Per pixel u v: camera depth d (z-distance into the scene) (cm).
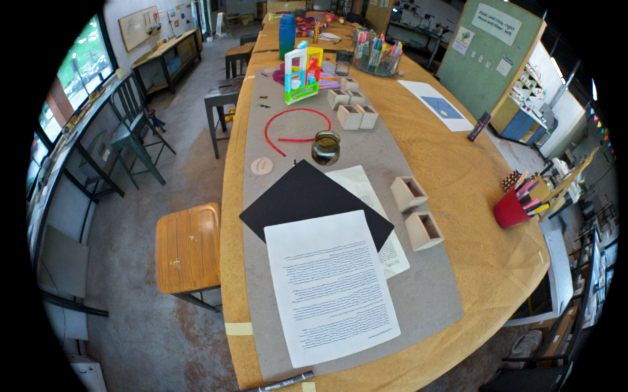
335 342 29.5
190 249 57.9
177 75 216.6
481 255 40.9
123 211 119.8
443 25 387.9
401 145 56.5
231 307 30.7
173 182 141.7
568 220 206.6
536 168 261.6
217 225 63.5
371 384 25.6
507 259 40.9
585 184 246.5
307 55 48.2
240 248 36.3
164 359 74.2
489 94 185.0
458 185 51.9
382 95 72.1
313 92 64.1
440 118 71.0
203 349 86.4
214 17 406.9
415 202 40.1
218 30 366.3
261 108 58.2
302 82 56.5
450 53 224.6
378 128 58.8
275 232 37.6
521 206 36.0
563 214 210.1
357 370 27.1
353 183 46.5
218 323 97.4
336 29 146.1
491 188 54.5
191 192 139.3
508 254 41.8
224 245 36.7
